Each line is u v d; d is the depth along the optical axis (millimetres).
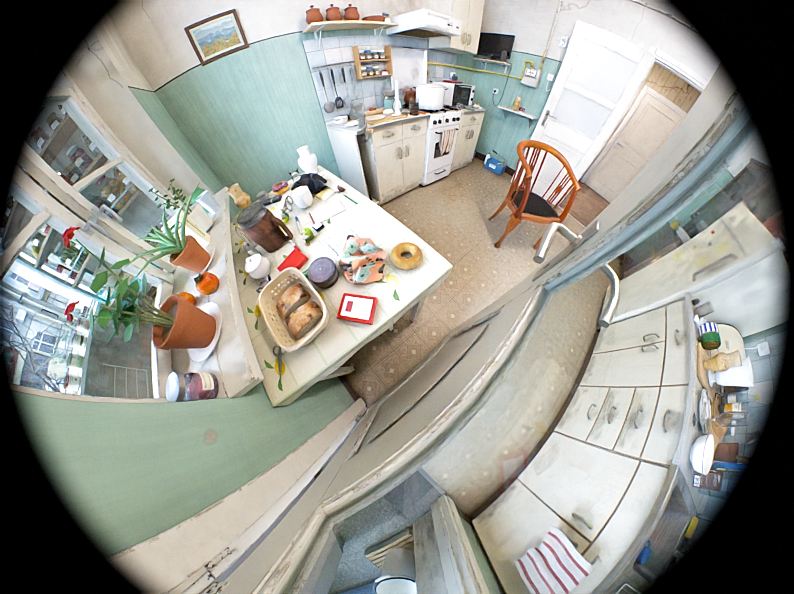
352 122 1038
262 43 398
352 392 946
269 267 526
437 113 1200
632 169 1229
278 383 374
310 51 594
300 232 610
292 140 1076
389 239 567
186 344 236
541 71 814
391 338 1141
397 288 484
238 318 351
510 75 1058
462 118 1345
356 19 467
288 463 248
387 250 546
